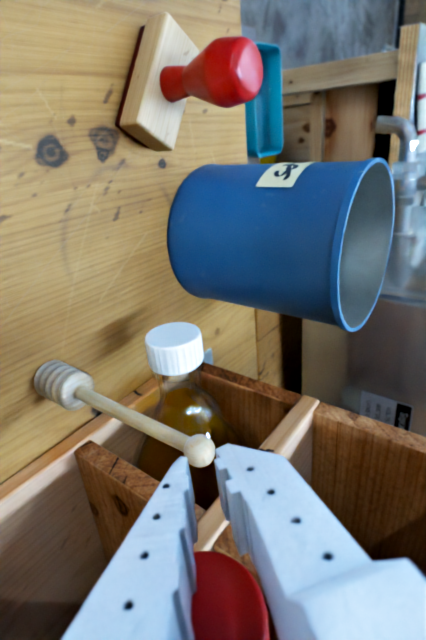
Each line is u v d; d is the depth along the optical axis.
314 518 0.079
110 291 0.237
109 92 0.211
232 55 0.177
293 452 0.221
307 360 0.412
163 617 0.064
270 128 0.753
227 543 0.164
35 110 0.182
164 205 0.259
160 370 0.210
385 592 0.053
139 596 0.068
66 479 0.221
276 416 0.254
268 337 0.416
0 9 0.163
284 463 0.097
